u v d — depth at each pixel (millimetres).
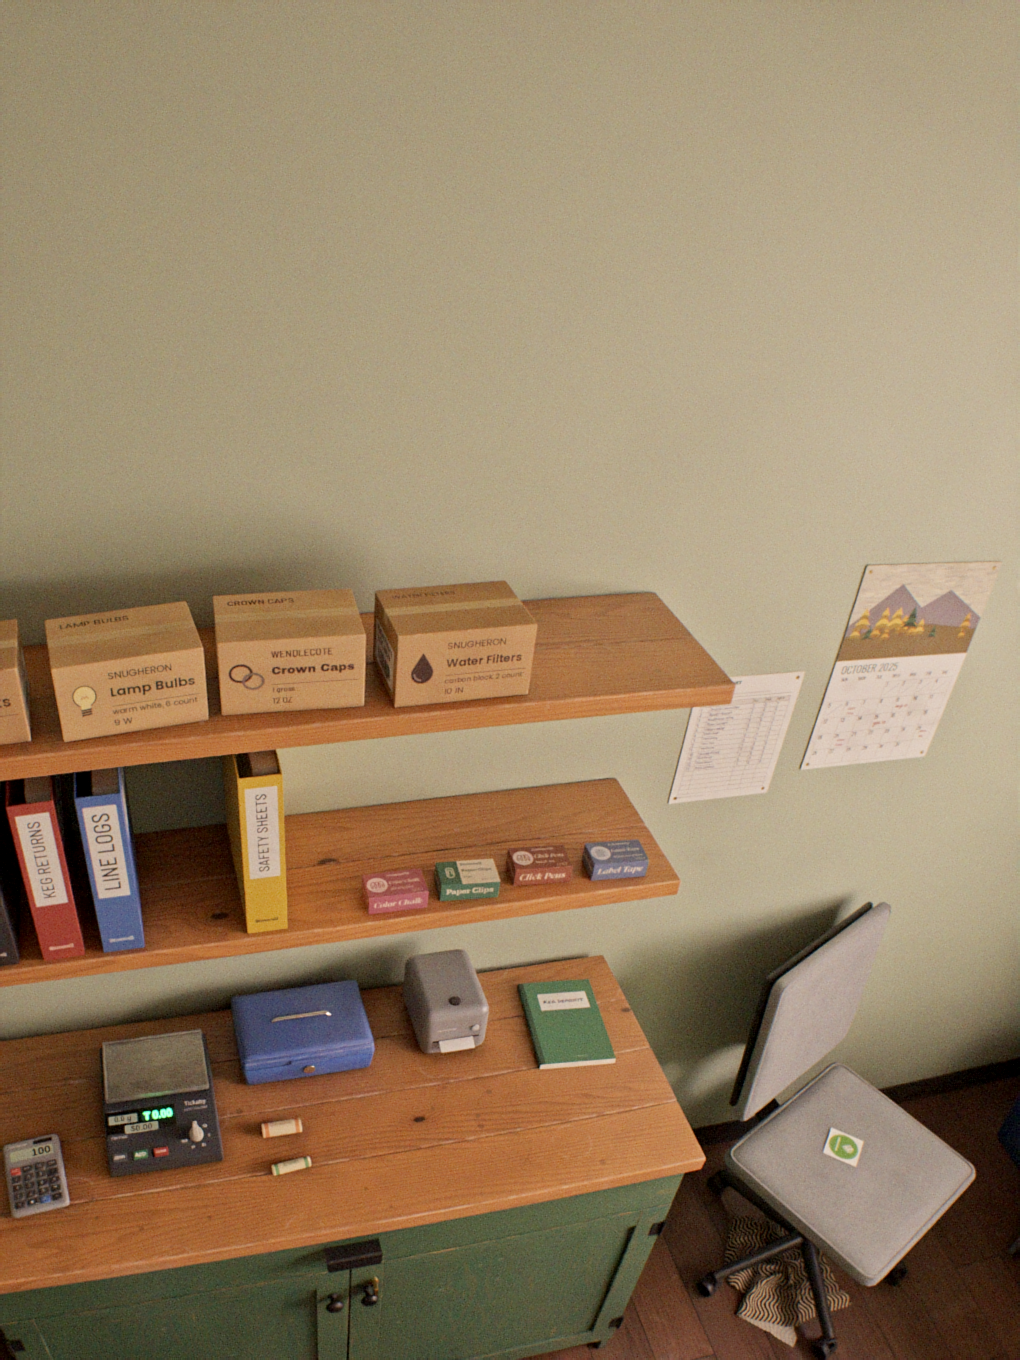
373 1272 1984
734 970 2472
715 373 1497
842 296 1447
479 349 1411
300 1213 1823
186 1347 2059
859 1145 2443
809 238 1381
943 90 1264
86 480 1422
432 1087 2026
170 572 1539
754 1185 2396
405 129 1205
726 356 1482
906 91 1259
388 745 1832
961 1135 3017
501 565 1645
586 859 1788
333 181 1231
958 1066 3051
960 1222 2802
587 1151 1926
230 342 1340
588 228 1326
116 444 1398
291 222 1255
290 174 1216
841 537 1732
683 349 1463
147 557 1516
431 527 1578
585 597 1706
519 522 1601
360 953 2162
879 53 1222
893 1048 2886
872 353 1516
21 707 1345
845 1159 2414
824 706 1975
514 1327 2318
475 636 1404
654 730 1933
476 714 1464
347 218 1264
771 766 2053
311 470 1481
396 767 1867
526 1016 2146
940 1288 2657
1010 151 1333
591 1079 2046
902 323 1491
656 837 2120
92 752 1375
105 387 1344
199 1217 1812
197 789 1809
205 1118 1904
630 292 1394
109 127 1139
